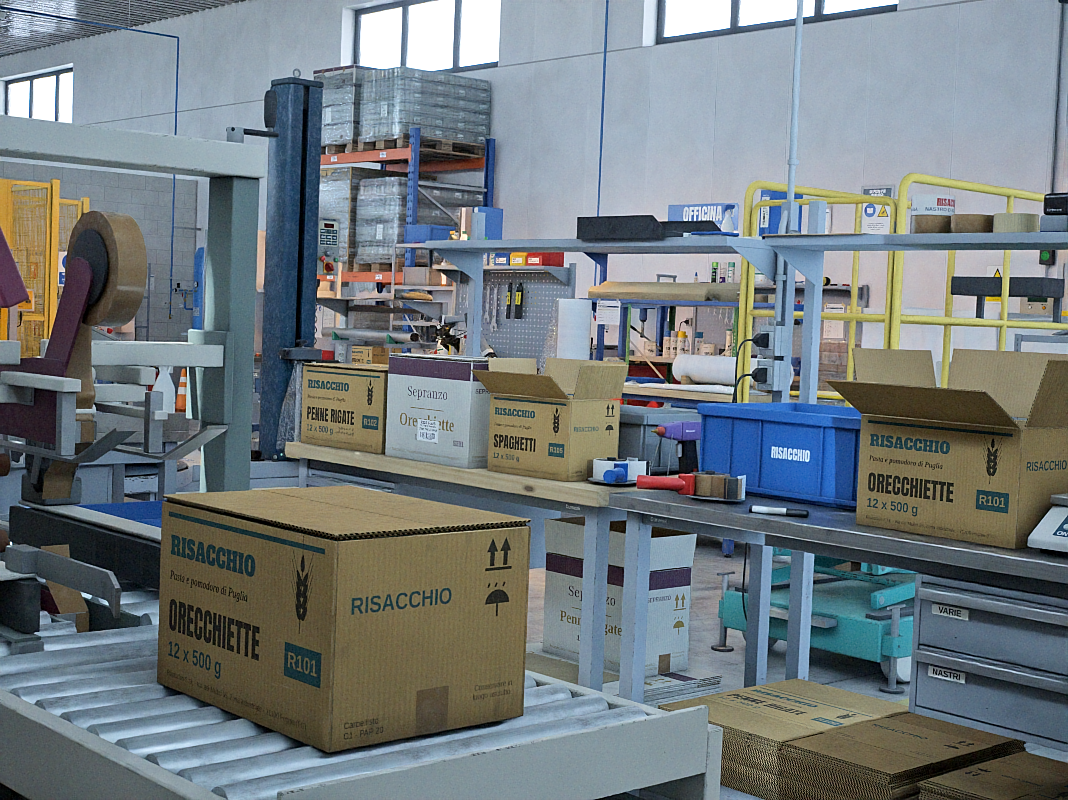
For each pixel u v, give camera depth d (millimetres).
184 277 21854
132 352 2747
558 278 10243
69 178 20625
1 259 3558
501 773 1729
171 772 1691
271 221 9084
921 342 9557
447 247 5069
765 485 3847
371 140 16715
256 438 9435
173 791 1635
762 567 4352
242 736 1873
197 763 1752
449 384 4345
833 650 5726
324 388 4797
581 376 4024
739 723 3699
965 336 9330
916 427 3289
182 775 1686
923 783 3331
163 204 21563
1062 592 2979
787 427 3796
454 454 4328
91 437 2566
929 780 3330
